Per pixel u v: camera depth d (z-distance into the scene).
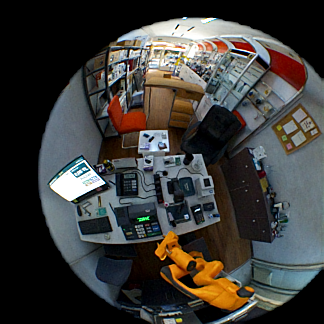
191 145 1.300
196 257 0.627
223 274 0.864
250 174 1.352
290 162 0.944
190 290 0.199
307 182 0.703
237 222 1.737
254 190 1.303
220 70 1.502
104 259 0.356
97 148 1.078
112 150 1.339
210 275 0.390
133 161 0.686
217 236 1.498
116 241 0.470
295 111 0.644
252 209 1.344
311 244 0.379
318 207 0.484
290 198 0.960
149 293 0.416
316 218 0.474
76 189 0.326
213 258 1.303
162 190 0.782
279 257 0.872
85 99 0.368
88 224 0.379
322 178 0.466
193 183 0.905
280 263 0.783
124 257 0.614
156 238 0.618
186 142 1.278
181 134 2.010
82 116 0.469
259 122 1.275
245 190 1.471
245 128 1.601
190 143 1.314
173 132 1.955
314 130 0.469
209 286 0.226
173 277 0.263
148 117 1.873
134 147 1.530
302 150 0.734
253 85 1.025
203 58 1.708
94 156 0.995
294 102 0.587
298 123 0.675
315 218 0.491
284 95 0.673
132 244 0.703
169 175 0.850
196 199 0.860
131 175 0.670
